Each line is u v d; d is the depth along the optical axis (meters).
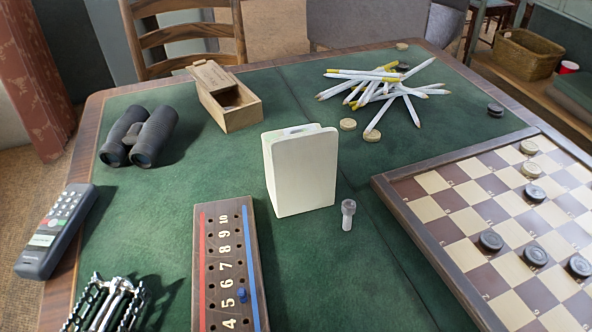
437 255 0.412
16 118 1.748
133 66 1.598
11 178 1.640
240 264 0.419
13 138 1.806
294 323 0.373
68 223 0.451
